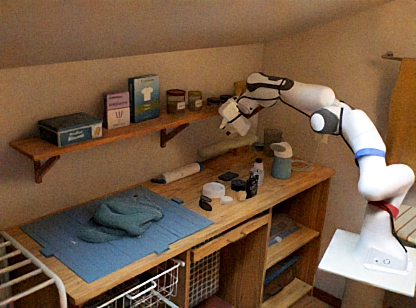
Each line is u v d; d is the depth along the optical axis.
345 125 1.765
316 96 1.857
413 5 2.129
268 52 2.748
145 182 2.348
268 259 2.475
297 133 2.742
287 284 2.902
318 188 2.703
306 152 2.730
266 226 2.293
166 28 1.596
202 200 2.185
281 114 2.790
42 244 1.765
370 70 2.343
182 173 2.382
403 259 1.739
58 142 1.739
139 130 1.981
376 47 2.294
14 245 1.679
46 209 1.991
